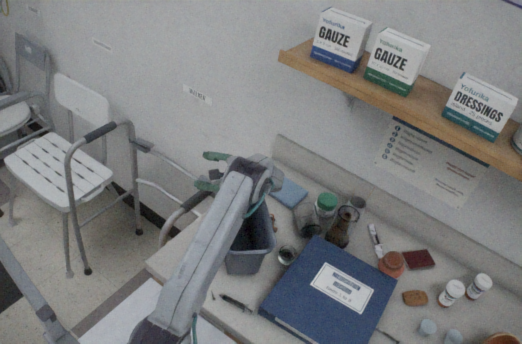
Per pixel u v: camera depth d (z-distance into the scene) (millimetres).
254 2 1190
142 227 2221
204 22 1338
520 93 886
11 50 2317
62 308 1772
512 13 812
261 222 1063
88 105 1771
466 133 826
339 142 1272
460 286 1032
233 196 629
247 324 953
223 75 1411
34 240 2020
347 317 967
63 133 2409
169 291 565
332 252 1118
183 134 1706
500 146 813
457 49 926
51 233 2075
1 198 2182
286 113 1336
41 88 2301
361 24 872
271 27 1202
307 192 1315
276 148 1411
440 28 925
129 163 2095
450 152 1063
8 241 1980
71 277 1899
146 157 1966
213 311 965
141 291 1012
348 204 1218
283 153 1404
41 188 1735
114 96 1871
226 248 637
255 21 1223
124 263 2026
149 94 1706
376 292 1036
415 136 1103
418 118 833
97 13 1642
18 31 2145
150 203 2175
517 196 1011
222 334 962
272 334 943
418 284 1119
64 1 1740
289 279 1029
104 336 902
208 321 1050
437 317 1041
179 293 562
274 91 1319
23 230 2052
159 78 1616
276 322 966
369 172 1262
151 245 2142
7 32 2238
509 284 1127
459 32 903
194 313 587
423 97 915
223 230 606
